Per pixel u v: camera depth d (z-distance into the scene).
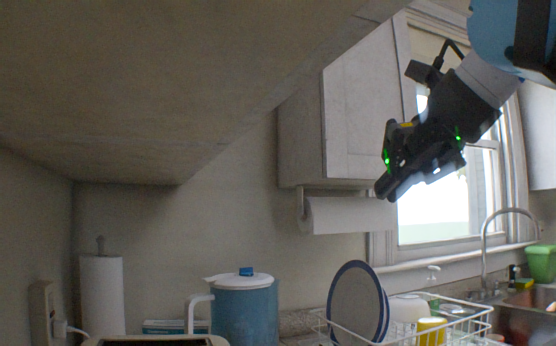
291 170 1.002
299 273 1.093
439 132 0.344
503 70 0.182
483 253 1.272
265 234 1.072
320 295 1.108
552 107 1.464
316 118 0.865
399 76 0.941
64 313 0.735
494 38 0.168
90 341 0.467
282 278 1.071
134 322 0.900
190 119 0.301
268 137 1.118
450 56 1.530
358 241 1.184
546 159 1.499
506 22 0.159
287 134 1.042
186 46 0.166
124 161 0.535
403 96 0.928
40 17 0.125
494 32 0.168
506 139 1.595
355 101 0.876
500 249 1.399
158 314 0.927
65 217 0.801
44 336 0.496
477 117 0.302
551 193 1.717
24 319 0.468
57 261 0.708
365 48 0.915
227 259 1.021
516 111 1.639
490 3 0.169
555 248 1.335
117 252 0.914
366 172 0.848
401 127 0.343
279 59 0.184
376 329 0.710
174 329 0.783
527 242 1.505
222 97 0.245
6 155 0.424
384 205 1.007
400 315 0.853
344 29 0.155
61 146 0.405
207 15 0.139
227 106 0.267
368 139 0.873
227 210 1.042
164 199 0.981
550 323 0.931
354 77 0.886
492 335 1.094
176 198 0.994
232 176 1.061
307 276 1.101
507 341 1.079
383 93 0.913
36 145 0.394
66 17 0.129
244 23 0.146
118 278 0.781
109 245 0.909
